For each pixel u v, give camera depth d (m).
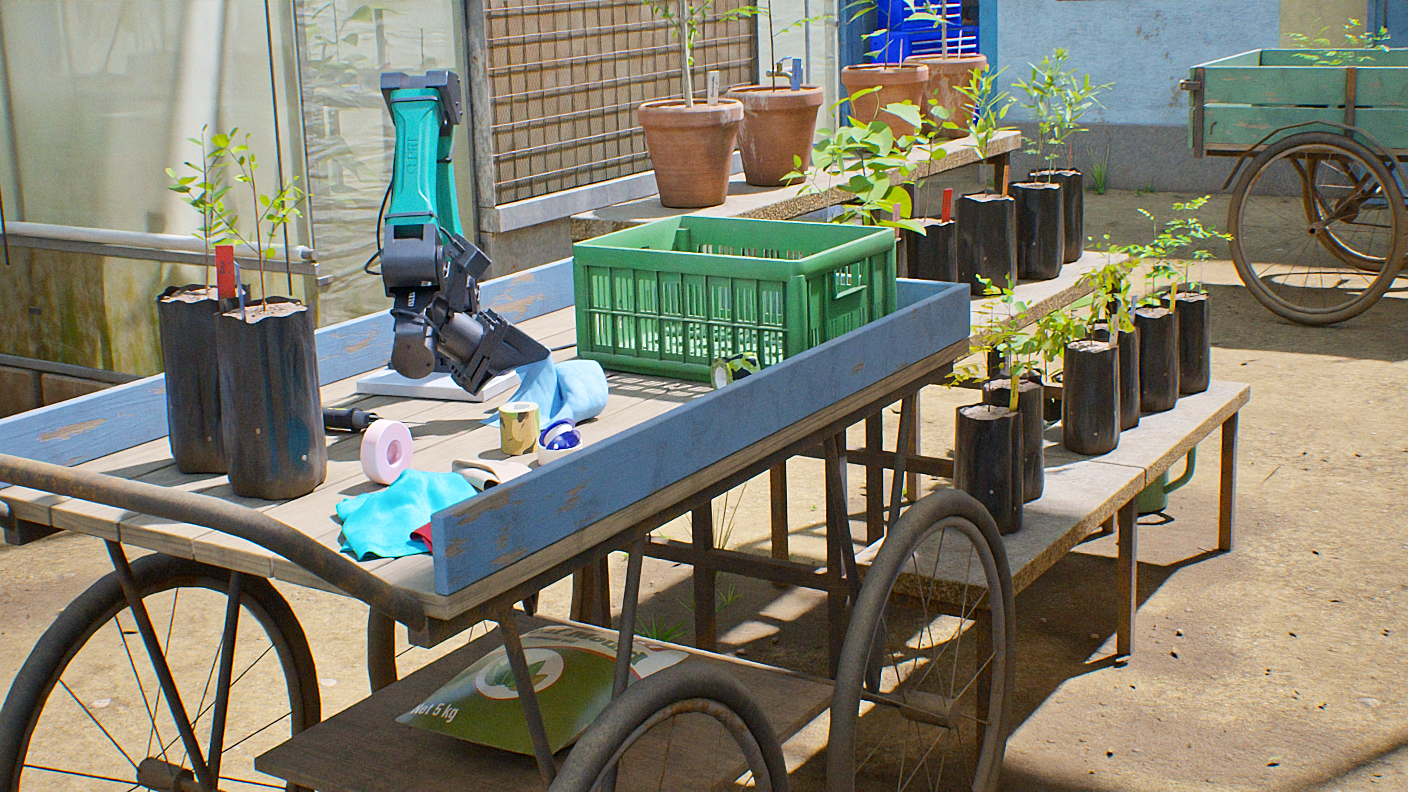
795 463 4.934
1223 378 5.646
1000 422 3.047
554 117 5.586
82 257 5.389
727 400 2.111
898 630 3.718
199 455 2.134
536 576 1.869
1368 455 4.775
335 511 1.982
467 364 2.288
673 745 2.415
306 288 4.855
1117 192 9.612
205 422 2.126
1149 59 9.451
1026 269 3.877
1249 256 7.650
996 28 9.908
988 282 3.249
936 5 10.971
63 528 2.040
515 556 1.787
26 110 5.396
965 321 2.681
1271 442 4.935
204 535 1.918
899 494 2.622
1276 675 3.421
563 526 1.852
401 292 2.241
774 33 6.777
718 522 4.457
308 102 4.738
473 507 1.723
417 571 1.778
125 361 5.364
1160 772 3.048
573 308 3.035
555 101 5.583
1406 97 6.051
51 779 3.208
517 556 1.789
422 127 2.265
